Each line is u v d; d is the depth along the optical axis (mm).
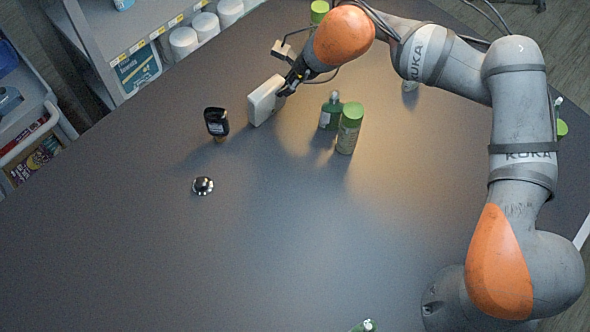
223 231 1219
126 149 1329
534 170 796
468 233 1224
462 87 971
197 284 1151
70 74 1789
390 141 1355
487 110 1416
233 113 1392
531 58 812
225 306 1127
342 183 1289
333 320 1115
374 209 1254
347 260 1187
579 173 1316
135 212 1238
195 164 1310
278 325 1108
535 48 822
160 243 1199
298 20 1577
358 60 1497
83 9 1471
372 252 1198
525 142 815
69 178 1282
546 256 737
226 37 1536
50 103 1348
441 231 1226
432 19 1597
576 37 2684
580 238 1220
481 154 1340
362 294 1146
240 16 1731
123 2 1434
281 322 1111
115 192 1265
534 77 808
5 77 1441
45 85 1367
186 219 1232
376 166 1316
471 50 965
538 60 814
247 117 1386
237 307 1126
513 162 818
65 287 1134
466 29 1580
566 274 726
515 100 821
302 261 1184
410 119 1393
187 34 1651
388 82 1457
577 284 732
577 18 2771
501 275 746
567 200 1273
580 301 1909
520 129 820
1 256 1165
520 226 766
